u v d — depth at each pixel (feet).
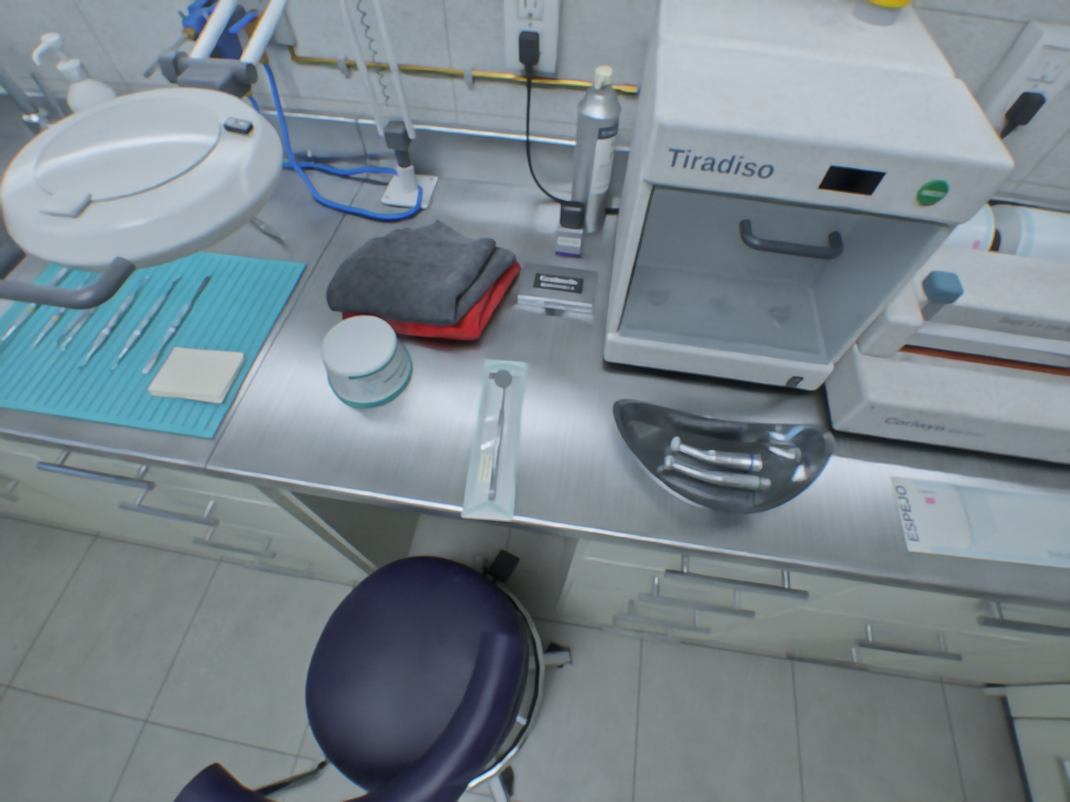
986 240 1.905
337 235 2.539
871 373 1.807
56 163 1.004
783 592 1.881
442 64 2.391
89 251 0.948
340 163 2.832
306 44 2.399
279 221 2.589
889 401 1.751
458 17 2.205
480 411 2.001
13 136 2.991
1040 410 1.738
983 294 1.743
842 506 1.825
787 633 3.195
